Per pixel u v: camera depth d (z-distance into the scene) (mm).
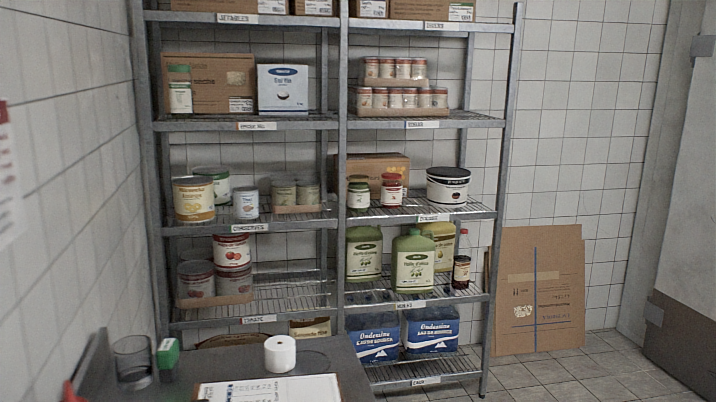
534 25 2585
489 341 2431
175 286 2444
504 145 2187
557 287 2918
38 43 946
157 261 1973
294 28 2280
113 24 1562
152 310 2032
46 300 932
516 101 2669
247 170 2439
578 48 2673
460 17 2100
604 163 2890
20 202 832
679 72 2672
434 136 2613
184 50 2243
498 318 2841
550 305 2913
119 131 1582
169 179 2312
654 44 2770
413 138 2590
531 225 2883
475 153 2690
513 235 2838
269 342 1206
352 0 2001
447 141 2637
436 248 2538
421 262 2300
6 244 777
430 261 2308
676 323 2659
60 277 1009
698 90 2479
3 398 750
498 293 2834
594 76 2736
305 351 1278
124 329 1537
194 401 1070
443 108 2181
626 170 2936
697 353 2544
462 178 2244
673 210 2650
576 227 2928
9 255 790
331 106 2454
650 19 2726
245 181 2450
